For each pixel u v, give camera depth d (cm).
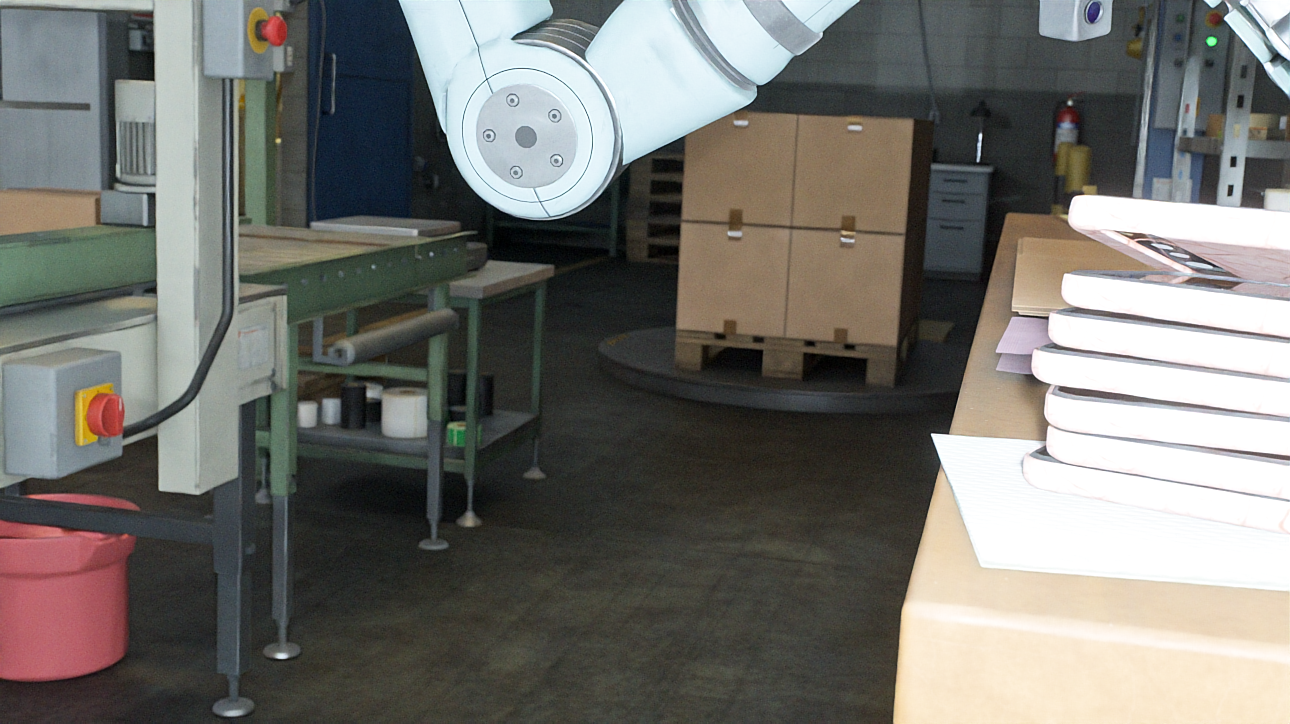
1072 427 48.4
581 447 454.5
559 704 258.1
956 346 645.0
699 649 287.6
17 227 473.0
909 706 39.4
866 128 525.8
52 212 469.3
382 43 872.7
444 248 336.0
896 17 1040.5
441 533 357.2
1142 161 551.8
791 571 339.7
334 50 813.9
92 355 184.0
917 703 39.3
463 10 77.1
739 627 301.0
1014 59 1025.6
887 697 268.0
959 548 44.2
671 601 315.1
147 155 228.0
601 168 78.0
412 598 309.7
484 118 78.0
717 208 542.9
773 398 526.2
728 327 548.2
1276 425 46.3
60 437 177.7
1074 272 50.8
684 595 319.3
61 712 246.4
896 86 1047.3
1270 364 46.3
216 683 260.9
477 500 388.4
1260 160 503.1
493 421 398.8
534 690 263.8
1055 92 1022.2
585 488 405.6
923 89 1043.1
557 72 76.4
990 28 1026.4
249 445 241.8
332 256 280.1
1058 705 38.4
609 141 77.4
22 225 472.5
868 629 303.3
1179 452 47.3
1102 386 49.1
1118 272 53.2
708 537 363.9
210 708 250.3
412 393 377.3
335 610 300.5
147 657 271.6
